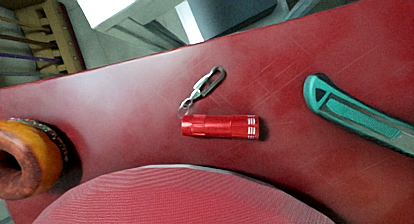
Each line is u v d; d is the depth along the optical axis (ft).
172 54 0.509
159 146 0.581
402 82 0.436
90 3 0.624
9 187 0.572
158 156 0.590
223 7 2.253
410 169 0.475
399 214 0.505
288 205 0.399
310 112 0.483
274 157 0.526
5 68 3.095
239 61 0.484
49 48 3.373
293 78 0.471
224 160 0.554
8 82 3.096
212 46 0.487
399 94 0.442
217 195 0.386
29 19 3.308
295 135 0.503
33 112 0.631
